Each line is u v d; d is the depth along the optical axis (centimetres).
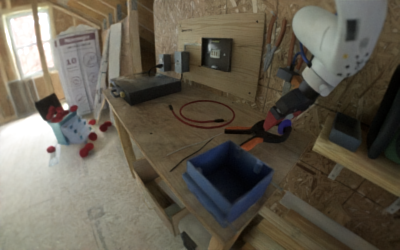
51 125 133.0
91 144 140.1
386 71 19.9
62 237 63.9
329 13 15.4
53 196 88.3
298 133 41.6
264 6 38.9
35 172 105.1
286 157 33.0
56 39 147.5
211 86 69.1
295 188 49.6
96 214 83.2
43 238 59.5
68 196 91.3
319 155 39.8
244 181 27.3
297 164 47.1
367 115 26.0
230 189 26.1
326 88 22.8
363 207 28.8
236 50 52.4
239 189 26.0
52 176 105.1
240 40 49.6
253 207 22.8
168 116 51.2
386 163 17.2
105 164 125.3
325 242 28.9
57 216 75.3
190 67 76.4
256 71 49.1
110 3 150.6
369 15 8.5
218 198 18.6
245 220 20.9
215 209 18.7
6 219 60.6
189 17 66.2
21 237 54.8
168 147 37.3
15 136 152.6
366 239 27.4
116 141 155.5
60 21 212.1
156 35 94.9
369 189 27.3
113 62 157.5
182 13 68.8
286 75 32.1
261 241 47.6
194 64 73.2
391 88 17.7
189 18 66.4
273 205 60.4
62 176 107.1
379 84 22.0
